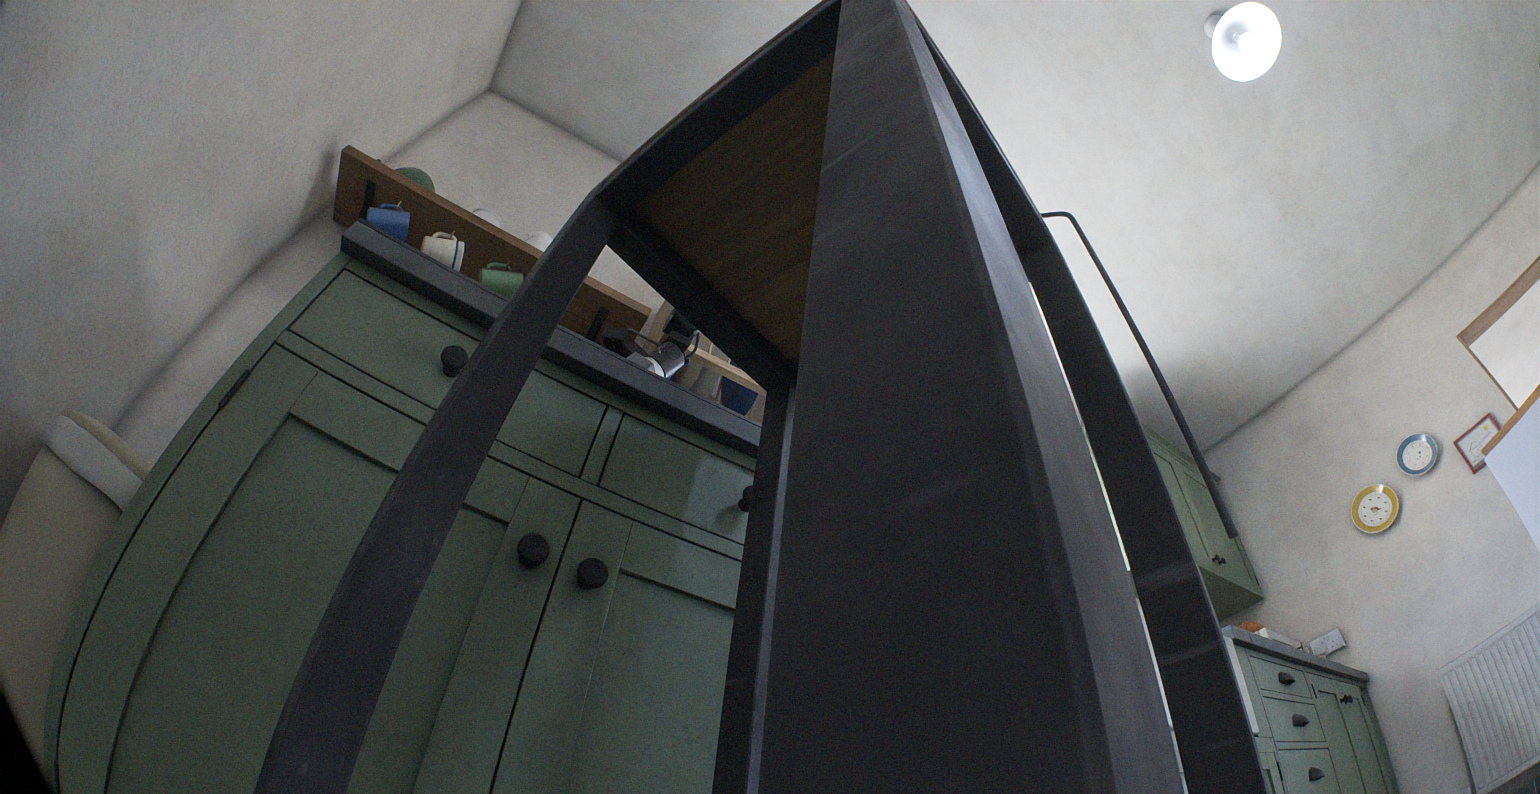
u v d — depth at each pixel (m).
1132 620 0.073
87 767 0.140
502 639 0.472
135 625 0.256
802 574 0.076
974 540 0.064
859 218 0.137
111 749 0.176
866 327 0.105
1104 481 0.398
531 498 0.579
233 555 0.359
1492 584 1.527
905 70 0.194
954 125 0.190
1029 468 0.065
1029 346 0.097
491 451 0.582
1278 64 1.780
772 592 0.537
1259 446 2.854
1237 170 2.064
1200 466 0.365
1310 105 1.861
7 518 0.262
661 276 0.649
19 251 0.309
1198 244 2.287
